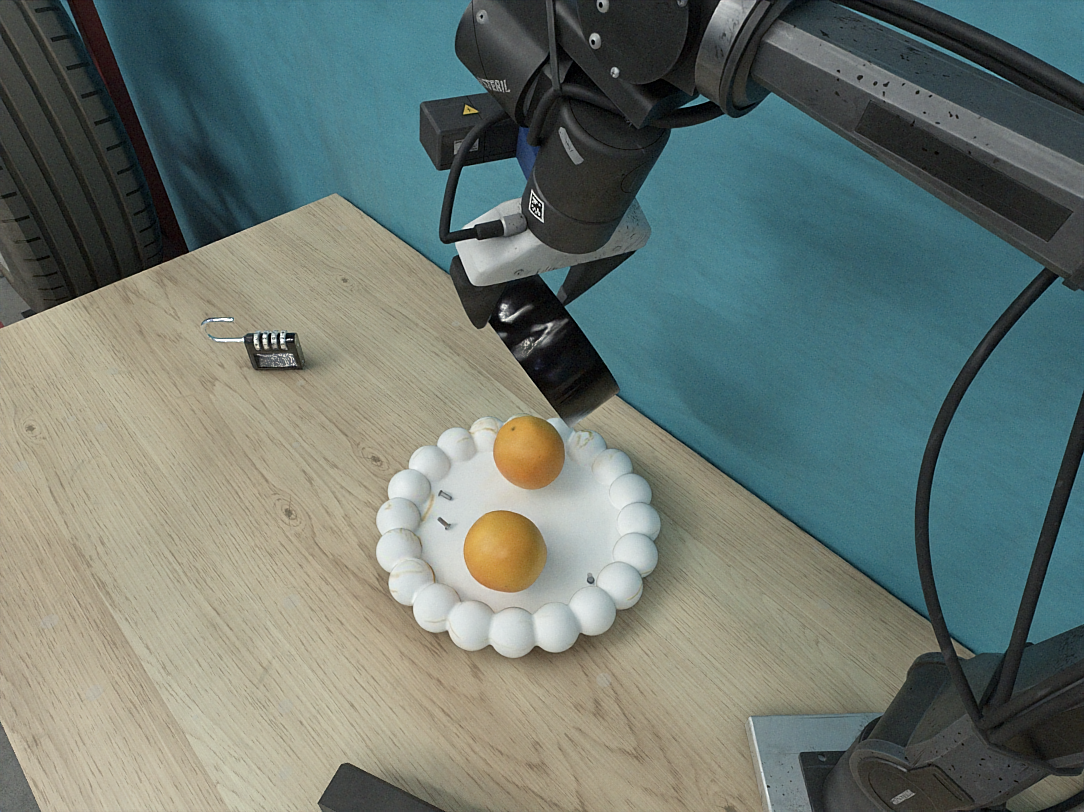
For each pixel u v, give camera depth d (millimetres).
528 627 606
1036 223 247
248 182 1396
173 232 1523
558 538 683
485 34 365
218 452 776
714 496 744
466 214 904
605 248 462
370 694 607
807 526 729
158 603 660
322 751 577
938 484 593
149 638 638
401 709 599
